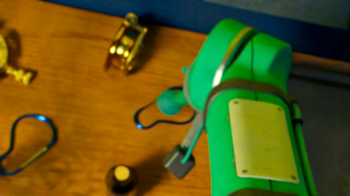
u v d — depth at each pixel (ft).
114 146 3.365
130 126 3.399
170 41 3.520
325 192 3.515
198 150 3.441
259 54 2.245
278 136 1.987
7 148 3.270
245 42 2.286
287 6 3.355
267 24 3.424
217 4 3.297
